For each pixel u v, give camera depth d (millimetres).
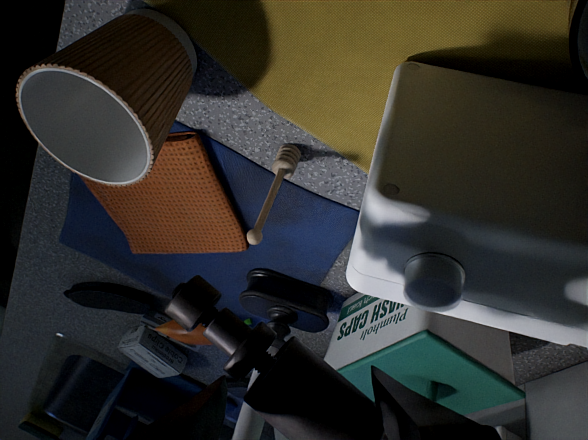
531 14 335
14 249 2639
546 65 355
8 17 1616
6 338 998
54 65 328
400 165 297
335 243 541
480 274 296
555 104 347
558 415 559
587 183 296
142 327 792
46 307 850
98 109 426
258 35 399
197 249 591
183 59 401
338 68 400
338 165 469
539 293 294
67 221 652
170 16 409
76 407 1312
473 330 457
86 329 867
